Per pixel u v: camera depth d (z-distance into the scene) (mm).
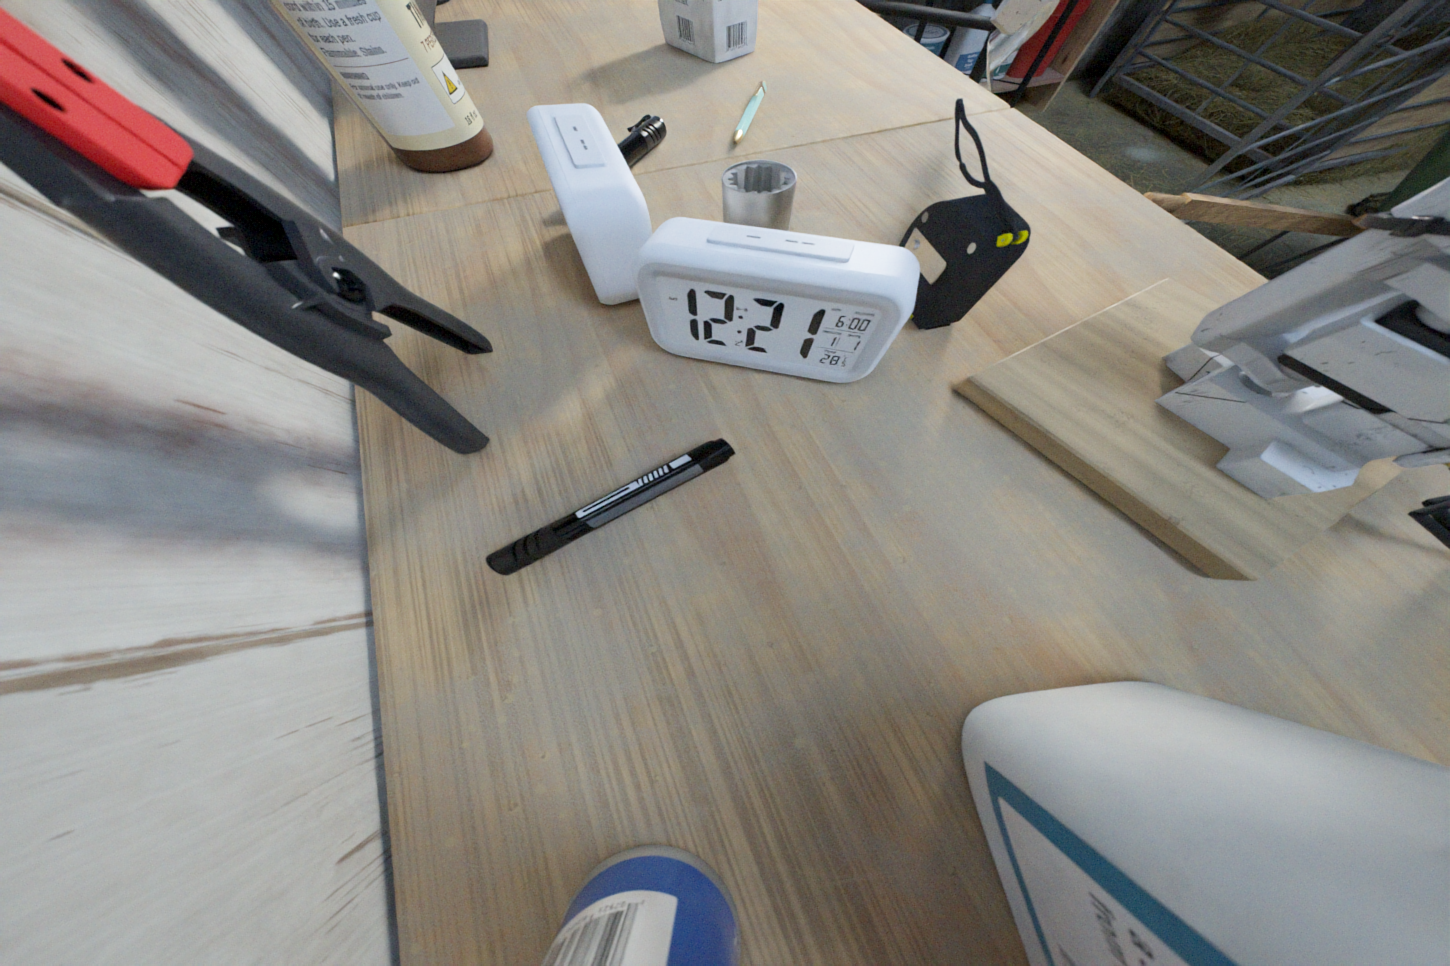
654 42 374
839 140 301
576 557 171
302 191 253
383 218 271
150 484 120
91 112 76
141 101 174
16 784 80
